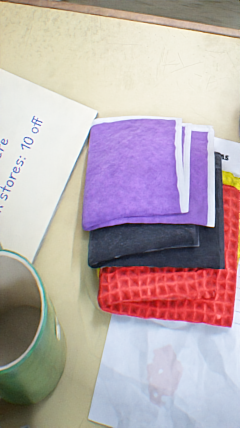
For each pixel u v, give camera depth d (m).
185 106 0.659
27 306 0.561
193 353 0.554
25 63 0.677
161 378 0.544
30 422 0.523
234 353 0.555
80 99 0.660
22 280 0.520
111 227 0.568
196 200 0.576
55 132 0.637
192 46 0.691
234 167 0.631
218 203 0.585
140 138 0.609
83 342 0.555
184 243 0.558
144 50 0.687
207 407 0.534
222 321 0.555
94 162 0.603
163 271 0.560
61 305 0.569
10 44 0.687
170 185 0.576
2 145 0.629
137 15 0.706
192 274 0.558
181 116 0.654
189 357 0.552
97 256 0.555
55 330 0.501
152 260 0.557
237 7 0.942
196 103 0.661
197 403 0.536
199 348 0.556
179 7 0.961
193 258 0.561
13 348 0.544
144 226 0.567
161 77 0.673
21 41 0.689
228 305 0.559
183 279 0.555
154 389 0.539
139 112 0.655
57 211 0.607
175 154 0.592
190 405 0.535
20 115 0.644
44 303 0.473
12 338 0.548
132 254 0.559
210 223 0.571
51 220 0.602
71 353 0.551
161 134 0.616
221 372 0.547
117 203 0.568
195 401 0.536
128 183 0.576
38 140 0.632
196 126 0.647
